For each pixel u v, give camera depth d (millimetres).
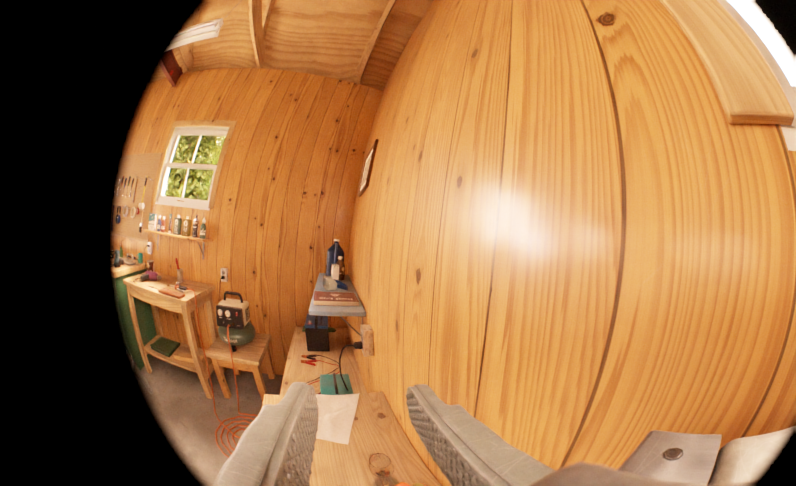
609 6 121
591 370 142
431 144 442
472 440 50
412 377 418
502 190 249
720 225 81
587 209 165
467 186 309
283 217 1421
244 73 856
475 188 293
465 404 263
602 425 121
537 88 214
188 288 612
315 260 1618
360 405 530
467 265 290
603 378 133
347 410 485
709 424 54
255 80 978
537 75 214
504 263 236
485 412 229
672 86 97
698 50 61
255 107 1072
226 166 996
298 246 1519
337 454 303
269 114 1189
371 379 812
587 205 165
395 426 479
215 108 748
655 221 120
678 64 87
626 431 103
